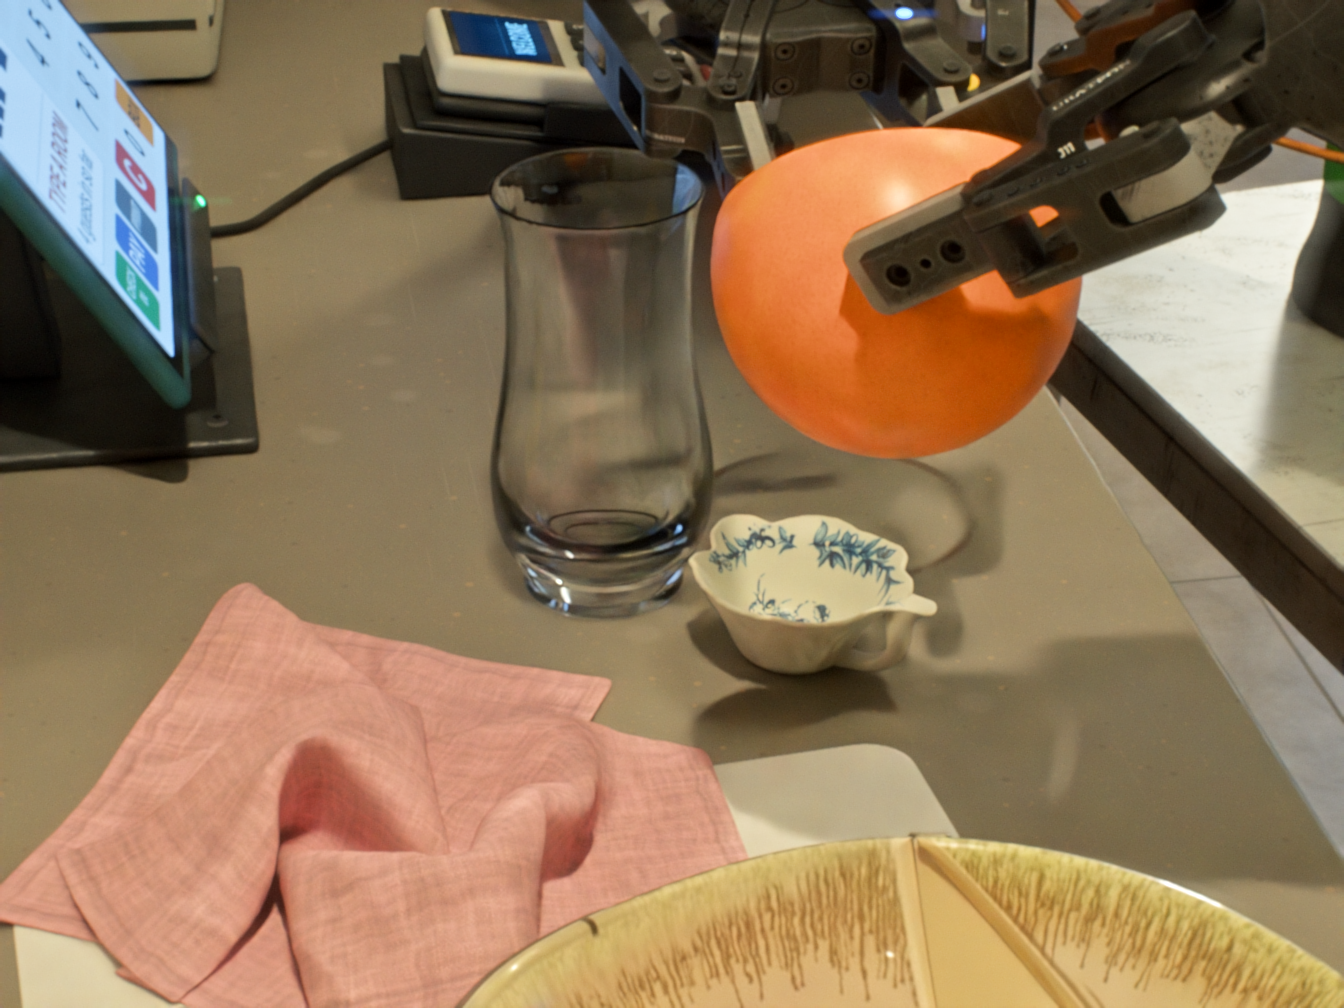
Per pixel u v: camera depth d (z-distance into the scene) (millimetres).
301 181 1395
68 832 921
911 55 873
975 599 1049
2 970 862
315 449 1153
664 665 1011
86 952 867
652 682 1001
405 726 908
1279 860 909
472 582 1061
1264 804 935
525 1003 751
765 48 883
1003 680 1001
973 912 801
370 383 1204
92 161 1153
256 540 1089
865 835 918
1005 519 1101
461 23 1399
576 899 887
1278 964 756
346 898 837
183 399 1087
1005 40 879
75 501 1116
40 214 1048
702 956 785
